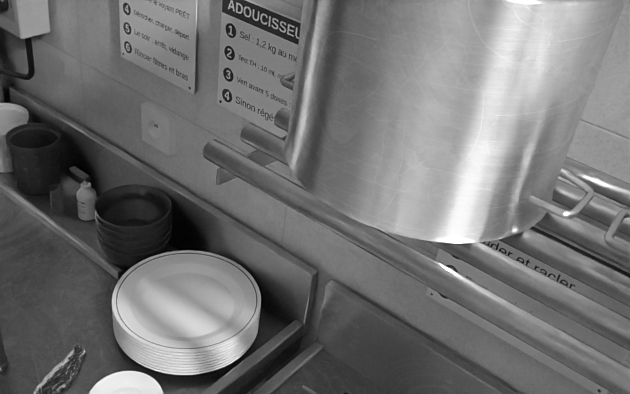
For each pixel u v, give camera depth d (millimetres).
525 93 590
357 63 609
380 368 1243
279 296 1346
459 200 646
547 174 675
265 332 1340
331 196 692
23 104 1685
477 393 1120
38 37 1587
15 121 1688
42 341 1253
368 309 1207
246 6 1134
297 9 1088
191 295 1311
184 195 1417
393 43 579
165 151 1420
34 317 1298
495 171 632
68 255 1450
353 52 608
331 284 1248
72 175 1669
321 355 1309
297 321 1332
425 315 1169
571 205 783
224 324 1259
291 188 715
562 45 574
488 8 543
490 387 1098
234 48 1188
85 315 1318
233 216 1392
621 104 836
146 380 1161
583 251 926
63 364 1206
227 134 1307
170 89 1362
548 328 588
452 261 1071
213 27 1220
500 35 555
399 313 1206
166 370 1199
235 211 1382
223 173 778
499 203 659
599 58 627
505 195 655
